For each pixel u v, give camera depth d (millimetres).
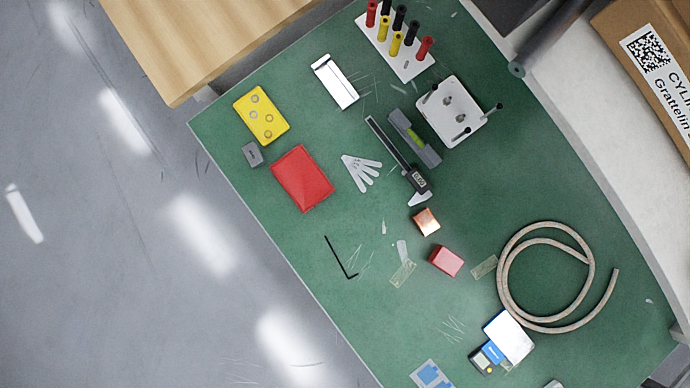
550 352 761
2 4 1605
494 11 309
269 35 750
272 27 732
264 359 1550
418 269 766
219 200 1571
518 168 773
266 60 984
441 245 739
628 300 764
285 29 906
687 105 280
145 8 734
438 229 769
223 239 1566
